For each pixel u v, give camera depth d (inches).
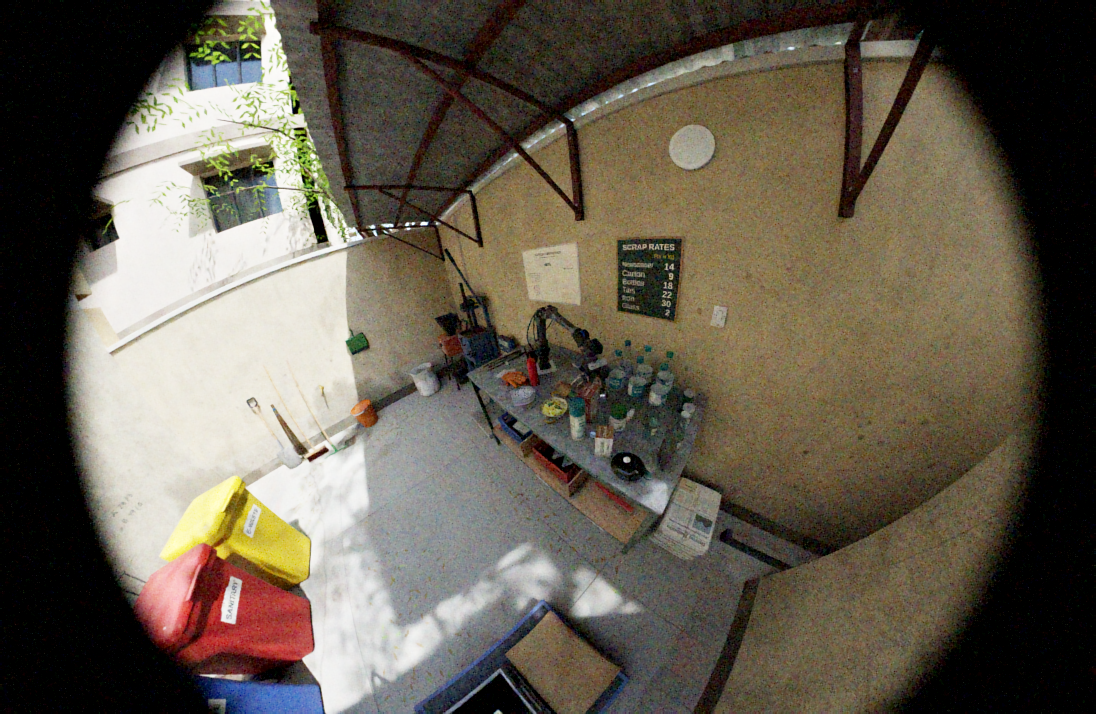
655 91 15.78
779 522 27.53
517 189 43.48
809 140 8.63
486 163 40.00
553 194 37.78
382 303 82.70
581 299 46.31
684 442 28.49
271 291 43.18
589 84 18.18
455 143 30.39
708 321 28.86
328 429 72.56
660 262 30.18
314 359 63.56
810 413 20.21
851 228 9.76
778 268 18.36
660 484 23.44
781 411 23.95
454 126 25.02
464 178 48.66
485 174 48.33
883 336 10.16
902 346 8.34
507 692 11.68
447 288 106.06
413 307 95.19
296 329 54.93
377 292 79.37
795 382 21.21
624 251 33.71
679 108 15.96
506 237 54.90
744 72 8.32
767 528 30.18
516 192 44.18
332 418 73.79
